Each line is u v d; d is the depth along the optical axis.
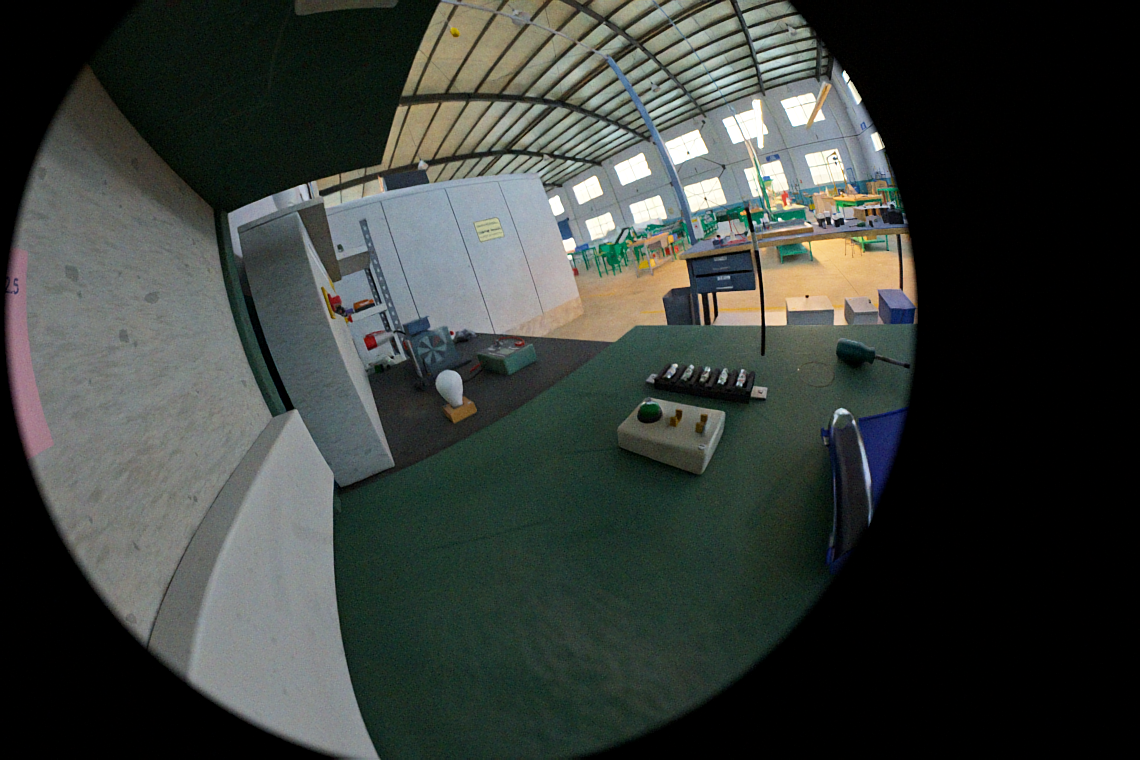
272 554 0.081
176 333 0.117
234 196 0.221
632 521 0.149
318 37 0.091
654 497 0.159
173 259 0.125
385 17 0.095
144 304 0.084
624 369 0.406
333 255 0.757
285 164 0.224
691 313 1.537
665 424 0.203
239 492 0.098
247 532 0.075
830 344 0.107
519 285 3.603
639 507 0.159
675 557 0.094
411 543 0.206
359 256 1.404
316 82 0.135
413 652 0.081
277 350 0.370
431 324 3.112
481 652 0.078
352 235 2.752
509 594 0.127
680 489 0.150
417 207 3.049
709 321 1.648
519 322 3.595
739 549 0.060
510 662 0.065
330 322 0.417
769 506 0.066
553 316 3.839
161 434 0.071
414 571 0.169
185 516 0.057
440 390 0.557
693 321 1.554
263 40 0.068
